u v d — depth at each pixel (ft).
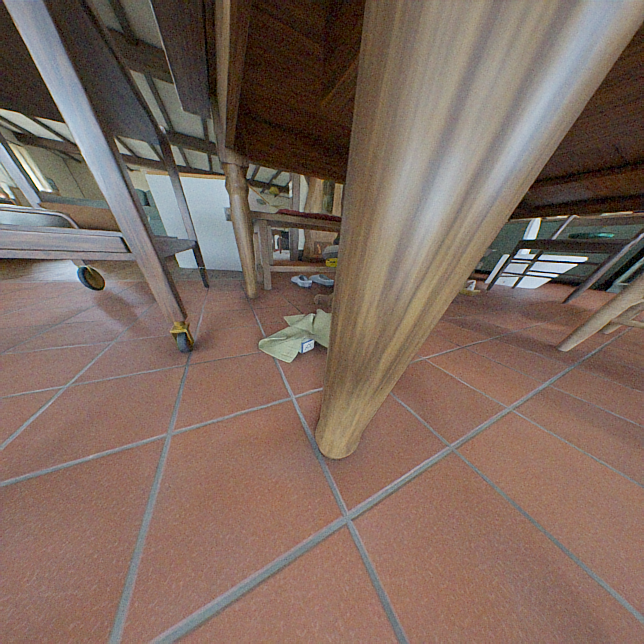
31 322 1.568
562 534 0.544
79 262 2.291
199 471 0.636
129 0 5.077
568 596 0.444
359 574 0.455
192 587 0.424
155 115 9.838
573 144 1.289
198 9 0.920
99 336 1.424
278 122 1.734
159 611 0.394
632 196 2.698
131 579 0.429
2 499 0.541
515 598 0.437
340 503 0.580
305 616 0.399
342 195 8.497
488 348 1.635
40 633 0.365
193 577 0.437
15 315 1.673
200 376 1.077
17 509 0.524
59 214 1.121
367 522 0.543
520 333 2.017
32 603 0.394
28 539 0.475
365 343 0.307
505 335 1.938
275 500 0.577
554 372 1.343
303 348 1.347
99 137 0.679
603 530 0.558
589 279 3.263
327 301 2.468
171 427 0.778
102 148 0.695
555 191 2.730
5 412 0.795
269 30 0.991
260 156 1.882
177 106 9.055
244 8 0.657
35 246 0.780
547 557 0.500
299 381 1.089
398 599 0.426
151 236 0.916
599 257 5.898
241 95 1.443
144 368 1.112
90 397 0.894
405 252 0.208
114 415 0.813
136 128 1.747
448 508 0.584
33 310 1.799
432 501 0.598
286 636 0.378
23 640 0.358
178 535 0.497
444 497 0.610
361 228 0.223
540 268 4.954
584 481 0.681
